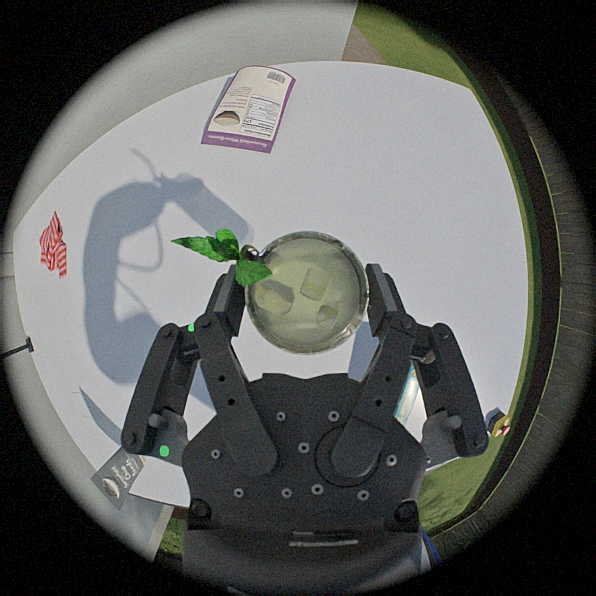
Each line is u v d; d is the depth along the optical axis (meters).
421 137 0.337
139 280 0.355
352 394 0.064
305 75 0.303
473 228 0.372
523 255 0.390
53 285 0.336
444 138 0.337
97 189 0.314
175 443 0.055
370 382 0.060
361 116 0.327
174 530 1.844
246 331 0.380
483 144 0.338
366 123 0.330
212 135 0.312
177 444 0.055
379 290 0.096
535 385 1.677
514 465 2.000
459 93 0.309
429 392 0.074
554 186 1.127
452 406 0.057
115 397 0.391
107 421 0.403
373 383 0.060
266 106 0.291
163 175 0.327
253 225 0.354
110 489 0.245
